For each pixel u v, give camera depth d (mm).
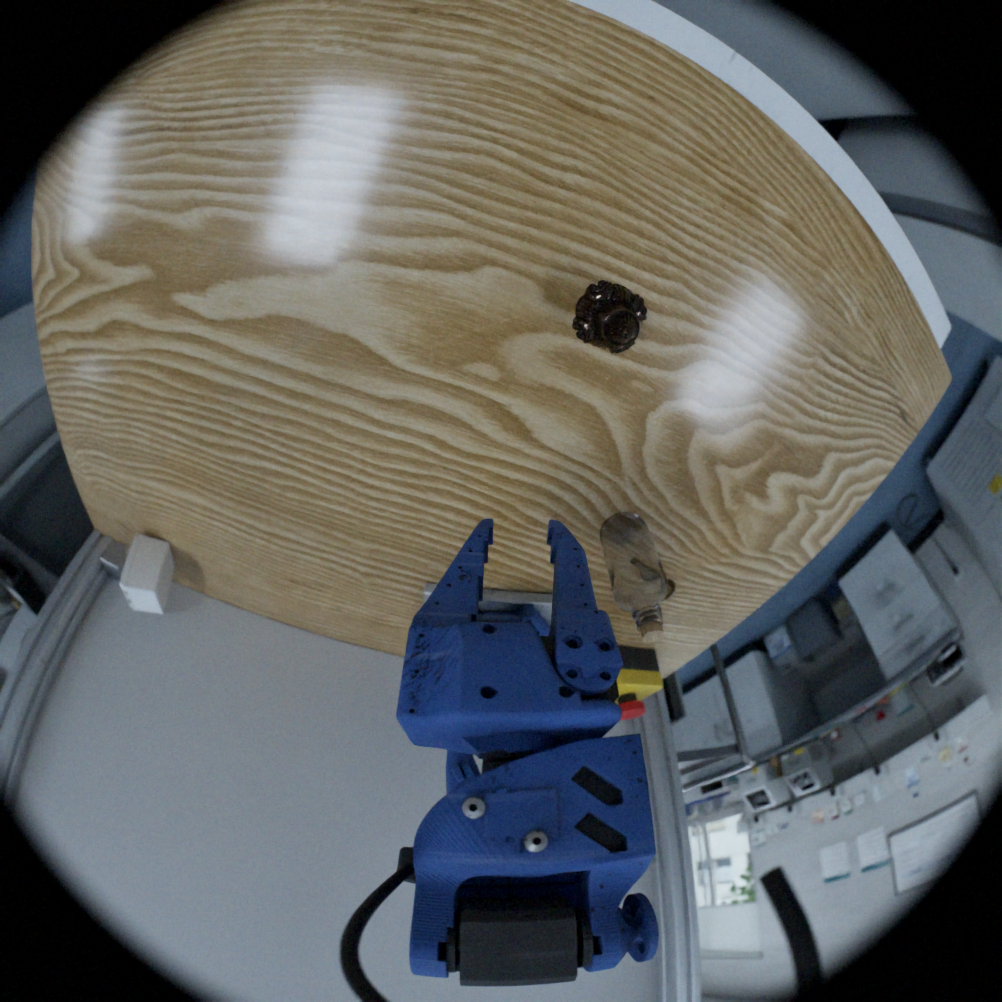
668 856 304
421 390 224
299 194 139
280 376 212
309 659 394
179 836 180
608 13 69
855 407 212
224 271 161
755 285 168
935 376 176
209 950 101
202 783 235
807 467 254
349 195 144
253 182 128
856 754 1367
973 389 784
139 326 171
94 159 73
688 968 174
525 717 90
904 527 1408
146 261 142
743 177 126
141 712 247
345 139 122
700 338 196
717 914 1500
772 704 1717
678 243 160
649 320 192
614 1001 155
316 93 99
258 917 158
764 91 84
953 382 802
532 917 57
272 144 115
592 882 64
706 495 276
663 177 135
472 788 81
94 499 279
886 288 144
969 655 864
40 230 84
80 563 276
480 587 149
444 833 73
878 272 139
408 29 78
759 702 1795
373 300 186
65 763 147
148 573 283
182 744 252
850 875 845
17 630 306
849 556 1563
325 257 166
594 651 105
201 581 365
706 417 231
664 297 182
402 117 117
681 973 166
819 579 1685
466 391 225
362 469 262
